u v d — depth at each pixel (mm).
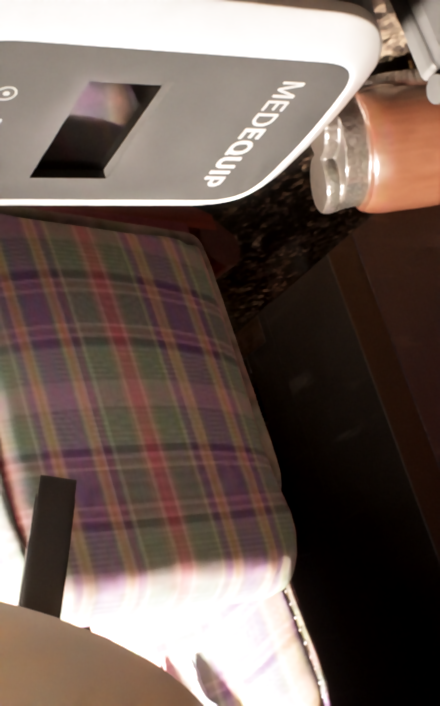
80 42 194
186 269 339
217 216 394
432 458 1881
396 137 317
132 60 203
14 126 211
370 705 1938
